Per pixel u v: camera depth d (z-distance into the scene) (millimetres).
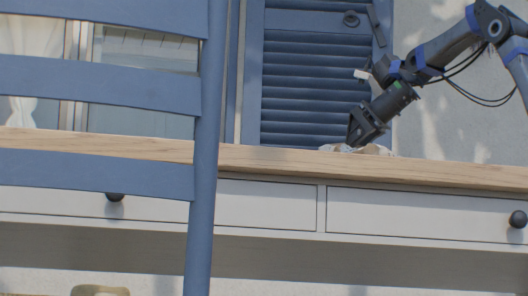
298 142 3460
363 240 1917
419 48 2487
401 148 3613
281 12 3520
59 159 1333
